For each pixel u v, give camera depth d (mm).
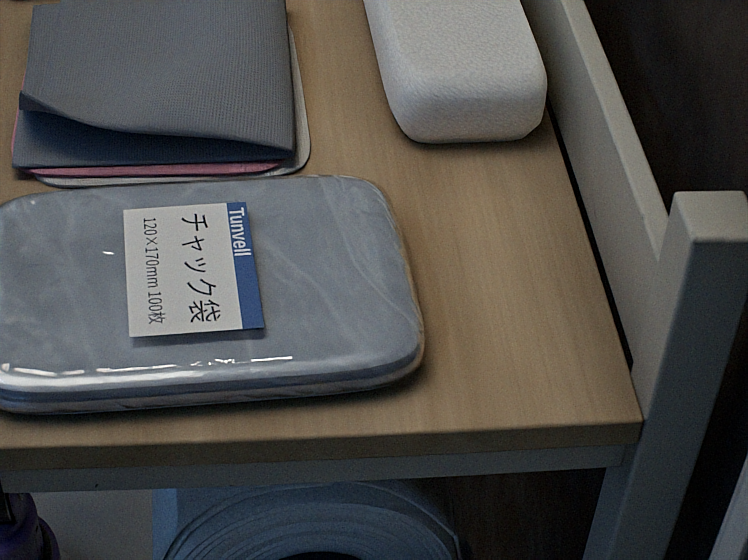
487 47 732
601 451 638
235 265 631
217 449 592
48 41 770
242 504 709
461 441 604
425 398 611
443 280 664
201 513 708
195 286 620
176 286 620
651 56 728
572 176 903
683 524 702
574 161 722
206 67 725
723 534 469
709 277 554
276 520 710
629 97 771
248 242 642
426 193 708
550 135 748
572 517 930
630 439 615
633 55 760
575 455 638
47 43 769
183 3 791
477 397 613
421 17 748
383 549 736
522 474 1083
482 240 685
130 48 766
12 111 740
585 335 643
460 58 723
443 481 764
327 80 772
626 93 777
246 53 740
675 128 696
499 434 604
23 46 784
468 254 678
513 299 657
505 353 632
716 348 582
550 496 992
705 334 575
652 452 623
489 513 1220
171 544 733
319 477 629
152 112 697
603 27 815
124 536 1406
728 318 571
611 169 656
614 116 661
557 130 937
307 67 780
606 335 644
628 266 634
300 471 625
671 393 598
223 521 710
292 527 715
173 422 594
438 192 709
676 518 660
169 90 709
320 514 710
